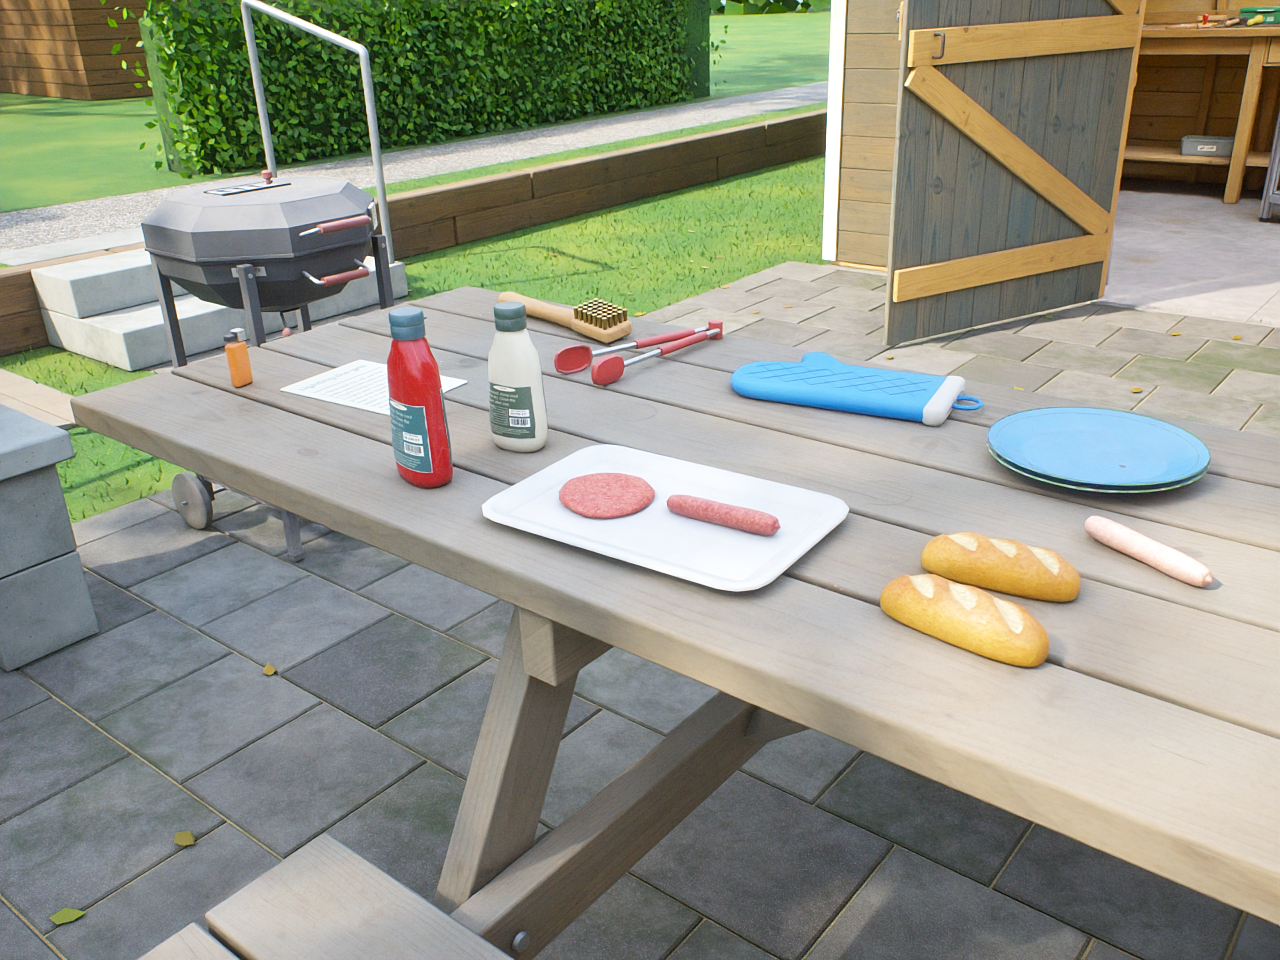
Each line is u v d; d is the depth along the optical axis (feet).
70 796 6.309
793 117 27.253
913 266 13.048
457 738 6.662
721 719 4.543
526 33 26.566
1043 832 5.784
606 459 4.138
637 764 4.299
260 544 9.107
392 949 3.343
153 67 21.121
